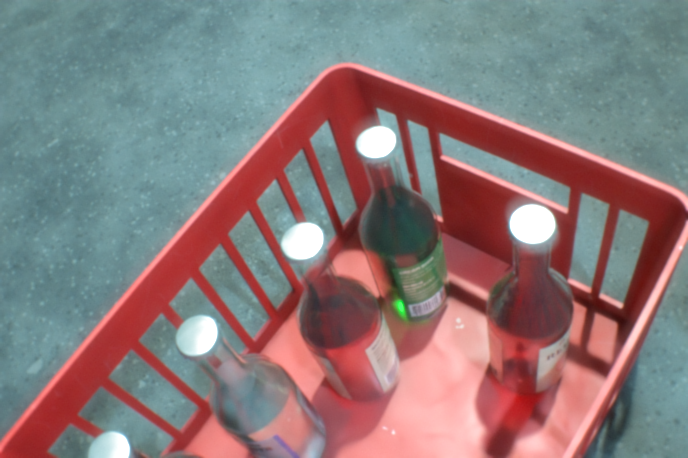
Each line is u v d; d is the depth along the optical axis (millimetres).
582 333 576
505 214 568
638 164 673
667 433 525
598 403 360
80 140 868
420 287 560
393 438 561
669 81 723
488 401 562
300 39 883
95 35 995
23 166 867
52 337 705
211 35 929
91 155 847
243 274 563
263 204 744
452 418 560
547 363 496
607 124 708
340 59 846
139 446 616
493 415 554
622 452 526
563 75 758
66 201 812
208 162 796
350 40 862
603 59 760
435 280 565
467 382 575
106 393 654
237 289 691
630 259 618
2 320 732
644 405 543
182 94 873
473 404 563
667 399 540
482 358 584
